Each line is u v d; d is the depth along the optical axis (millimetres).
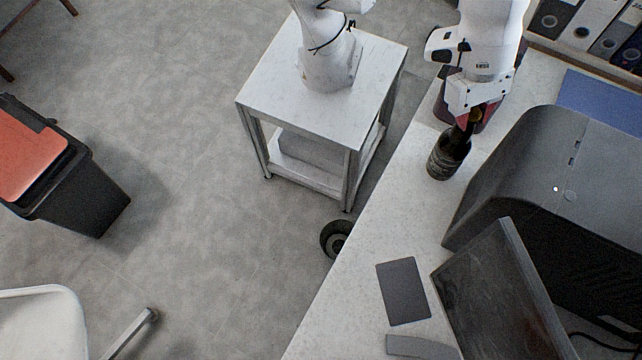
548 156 569
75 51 1963
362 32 1286
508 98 1021
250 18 2027
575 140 577
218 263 1578
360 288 823
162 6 2063
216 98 1855
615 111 986
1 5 2082
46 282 1554
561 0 951
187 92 1868
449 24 2005
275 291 1537
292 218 1643
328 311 807
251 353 1457
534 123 606
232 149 1759
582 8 945
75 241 1613
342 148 1166
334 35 1019
